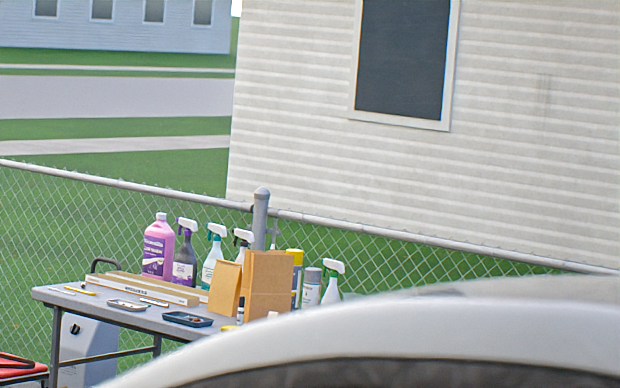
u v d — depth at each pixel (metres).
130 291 5.906
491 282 1.893
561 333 1.571
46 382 7.239
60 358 6.882
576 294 1.683
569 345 1.555
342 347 1.720
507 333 1.608
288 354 1.758
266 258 5.464
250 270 5.509
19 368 7.204
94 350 6.810
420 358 1.656
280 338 1.782
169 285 6.019
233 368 1.792
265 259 5.463
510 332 1.607
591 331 1.554
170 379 1.840
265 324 1.829
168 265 6.169
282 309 5.498
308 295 5.684
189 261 6.064
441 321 1.670
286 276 5.490
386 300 1.764
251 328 1.836
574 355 1.543
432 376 1.630
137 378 1.880
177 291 5.895
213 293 5.664
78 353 6.806
